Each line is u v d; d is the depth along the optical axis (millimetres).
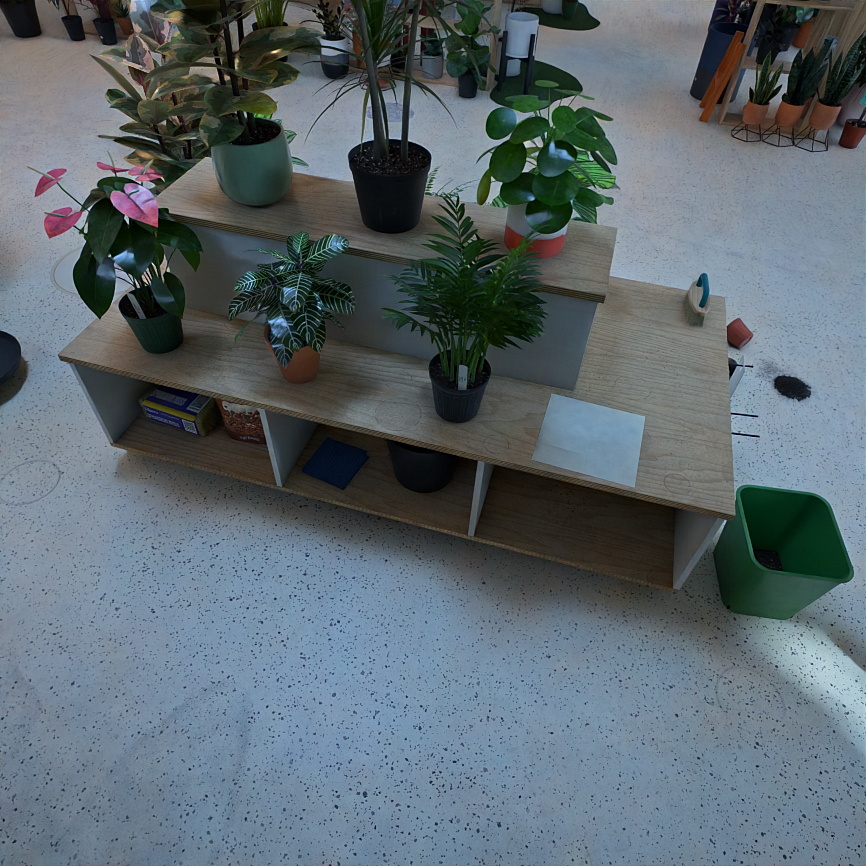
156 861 1350
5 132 3713
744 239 3192
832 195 3553
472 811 1435
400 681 1628
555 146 1323
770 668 1687
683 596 1822
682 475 1527
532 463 1535
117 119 3893
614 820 1433
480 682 1633
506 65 4462
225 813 1415
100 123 3844
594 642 1718
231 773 1470
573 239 1631
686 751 1538
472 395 1533
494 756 1515
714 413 1675
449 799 1450
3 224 3034
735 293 2866
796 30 5158
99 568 1815
